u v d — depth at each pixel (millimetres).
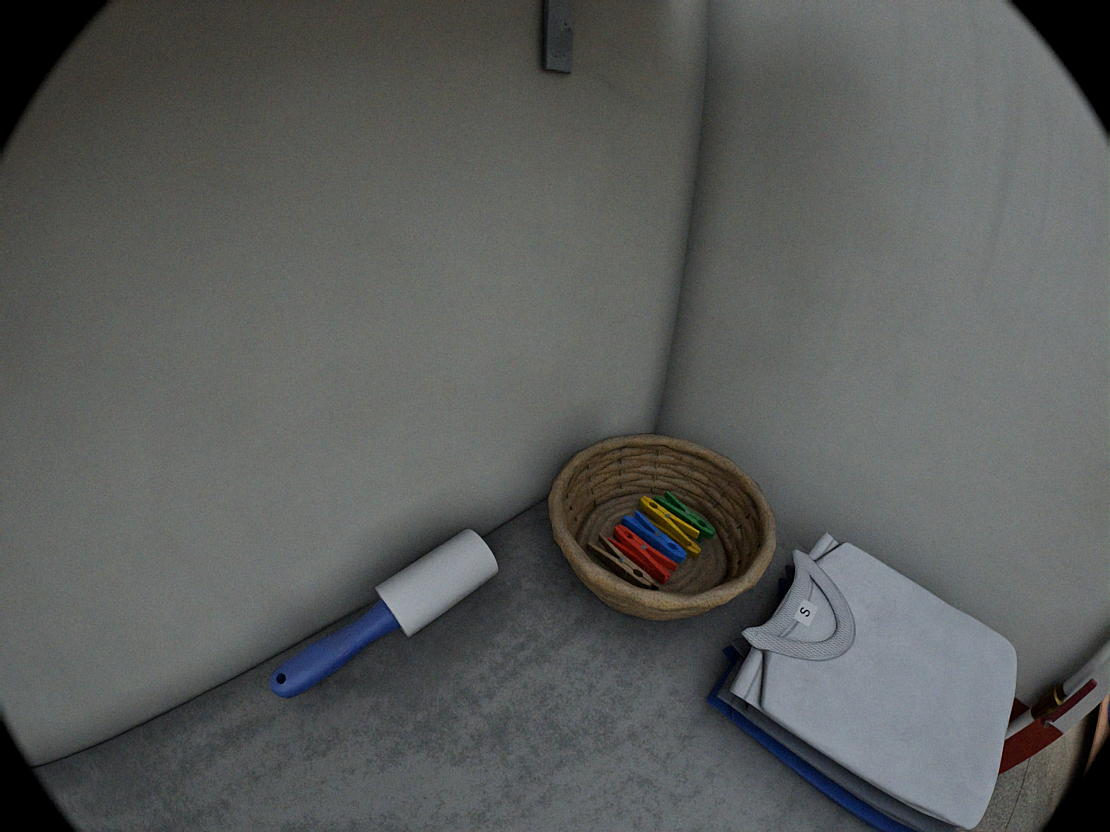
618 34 235
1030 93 94
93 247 104
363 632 286
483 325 300
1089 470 164
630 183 327
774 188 327
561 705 278
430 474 332
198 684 238
